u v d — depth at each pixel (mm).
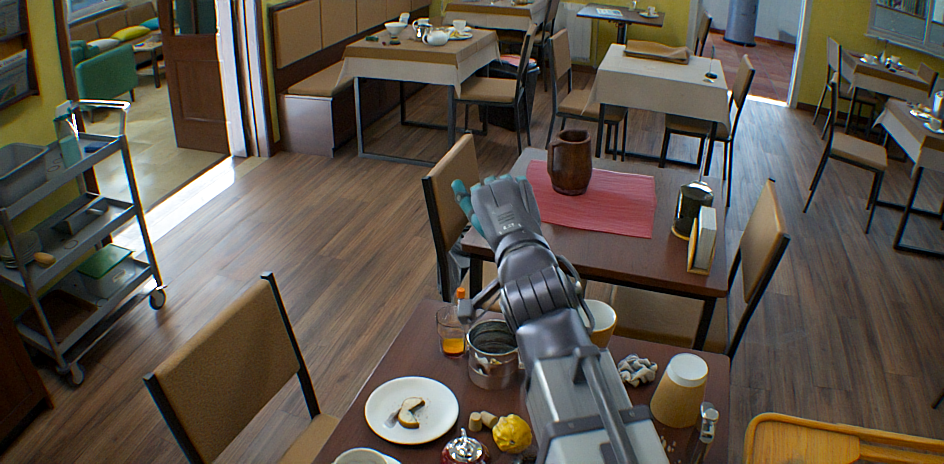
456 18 4995
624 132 3834
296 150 4003
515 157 3991
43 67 2021
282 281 2729
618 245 1624
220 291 2638
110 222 2112
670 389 1051
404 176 3708
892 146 4703
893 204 3572
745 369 2275
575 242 1632
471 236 1646
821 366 2267
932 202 3718
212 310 2514
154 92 5446
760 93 5705
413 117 4616
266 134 3858
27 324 1978
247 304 1211
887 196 3750
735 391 2169
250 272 2781
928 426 1904
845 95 4407
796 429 1071
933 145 2713
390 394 1121
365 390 1141
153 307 2444
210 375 1113
